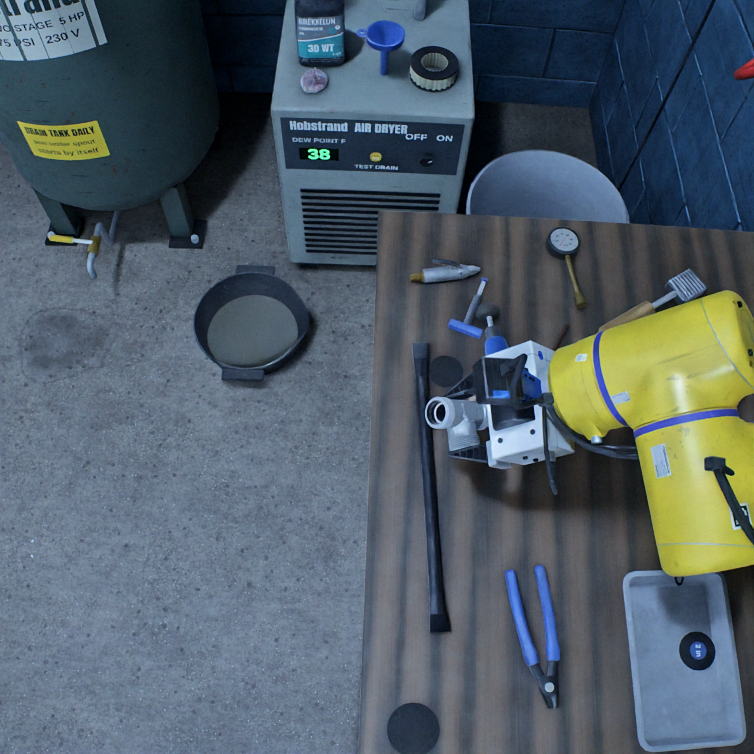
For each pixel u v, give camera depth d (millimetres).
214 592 1817
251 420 2013
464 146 1706
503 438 811
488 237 1214
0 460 1946
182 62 1758
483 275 1183
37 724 1667
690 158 1672
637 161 2033
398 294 1164
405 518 1014
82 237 2257
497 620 958
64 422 1998
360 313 2160
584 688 922
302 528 1891
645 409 700
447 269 1159
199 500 1915
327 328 2137
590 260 1200
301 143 1714
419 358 1102
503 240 1212
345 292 2189
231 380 2062
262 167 2384
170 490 1925
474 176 2386
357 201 1899
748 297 1178
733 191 1466
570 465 1051
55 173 1860
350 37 1723
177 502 1912
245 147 2419
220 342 2104
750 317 703
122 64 1610
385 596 969
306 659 1754
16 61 1521
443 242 1208
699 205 1623
